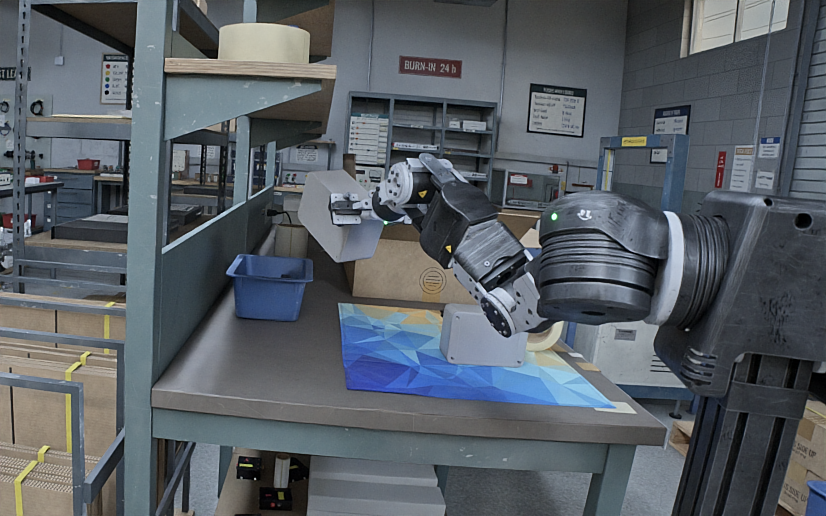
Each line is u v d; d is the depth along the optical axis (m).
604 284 0.469
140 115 0.908
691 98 5.078
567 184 6.750
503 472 2.533
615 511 0.915
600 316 0.516
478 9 6.565
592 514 0.930
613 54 6.440
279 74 0.876
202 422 0.982
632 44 6.225
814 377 0.493
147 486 1.007
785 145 3.873
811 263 0.408
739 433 0.473
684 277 0.451
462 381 1.058
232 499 1.928
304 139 3.190
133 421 0.990
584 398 0.992
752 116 4.233
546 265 0.518
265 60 0.968
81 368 1.332
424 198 0.835
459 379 1.067
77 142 7.388
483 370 1.119
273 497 1.888
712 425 0.489
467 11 6.585
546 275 0.512
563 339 3.526
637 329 3.039
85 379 1.287
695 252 0.450
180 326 1.160
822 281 0.407
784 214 0.410
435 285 1.658
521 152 6.763
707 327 0.446
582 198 0.492
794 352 0.420
